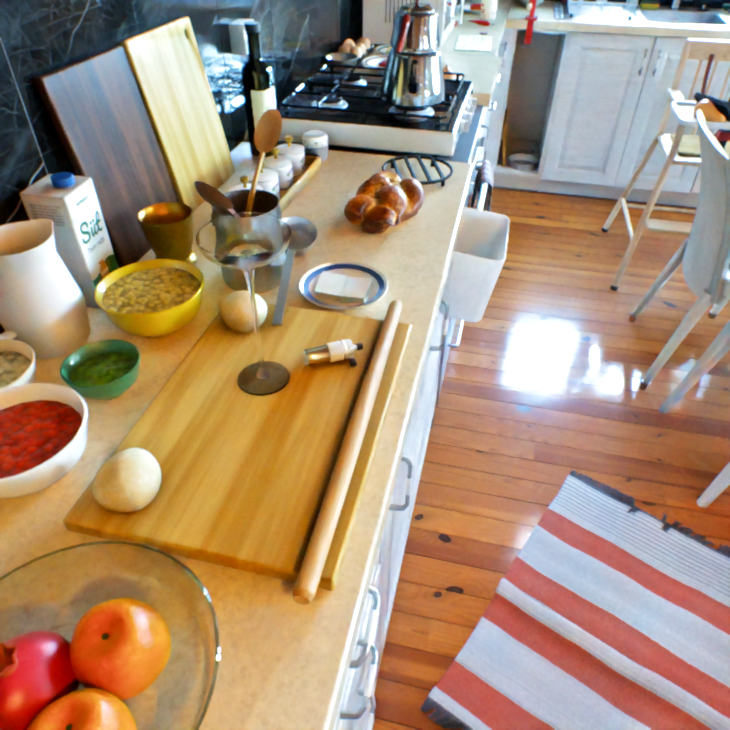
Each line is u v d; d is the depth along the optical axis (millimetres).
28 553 613
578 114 3129
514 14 3012
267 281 985
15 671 438
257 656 534
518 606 1492
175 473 670
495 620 1478
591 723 1301
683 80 2923
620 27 2832
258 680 518
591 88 3039
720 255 1824
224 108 1441
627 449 1931
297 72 1884
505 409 2071
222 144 1330
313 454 694
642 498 1779
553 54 3472
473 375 2211
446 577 1574
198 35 1275
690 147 2470
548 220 3210
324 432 721
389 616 1353
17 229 823
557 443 1949
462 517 1722
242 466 679
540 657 1410
